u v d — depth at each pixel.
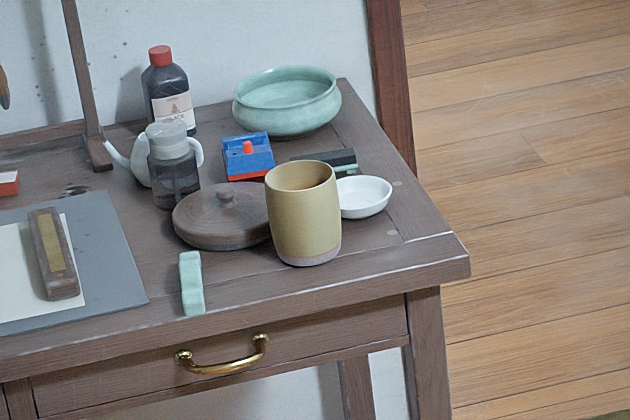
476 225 3.610
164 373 1.993
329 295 1.958
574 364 3.114
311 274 1.978
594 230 3.533
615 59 4.269
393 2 2.422
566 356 3.139
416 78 4.309
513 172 3.801
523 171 3.799
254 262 2.019
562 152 3.858
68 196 2.229
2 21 2.319
